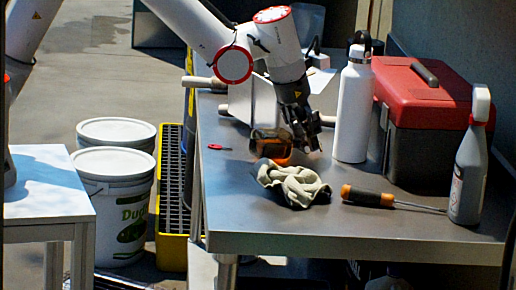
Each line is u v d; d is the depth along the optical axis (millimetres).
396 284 2665
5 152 2125
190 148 3869
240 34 2180
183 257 3738
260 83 2368
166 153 4523
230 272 1946
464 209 1995
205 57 2090
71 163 2291
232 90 2455
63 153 2348
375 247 1923
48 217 2006
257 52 2187
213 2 3623
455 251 1937
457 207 2000
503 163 2192
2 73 1473
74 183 2179
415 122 2149
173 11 2043
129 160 3806
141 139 4019
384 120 2220
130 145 4006
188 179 3905
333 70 3071
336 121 2307
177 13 2045
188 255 3381
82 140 4039
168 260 3738
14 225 1996
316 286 3123
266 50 2182
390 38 3315
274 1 3521
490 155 2266
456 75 2379
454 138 2171
